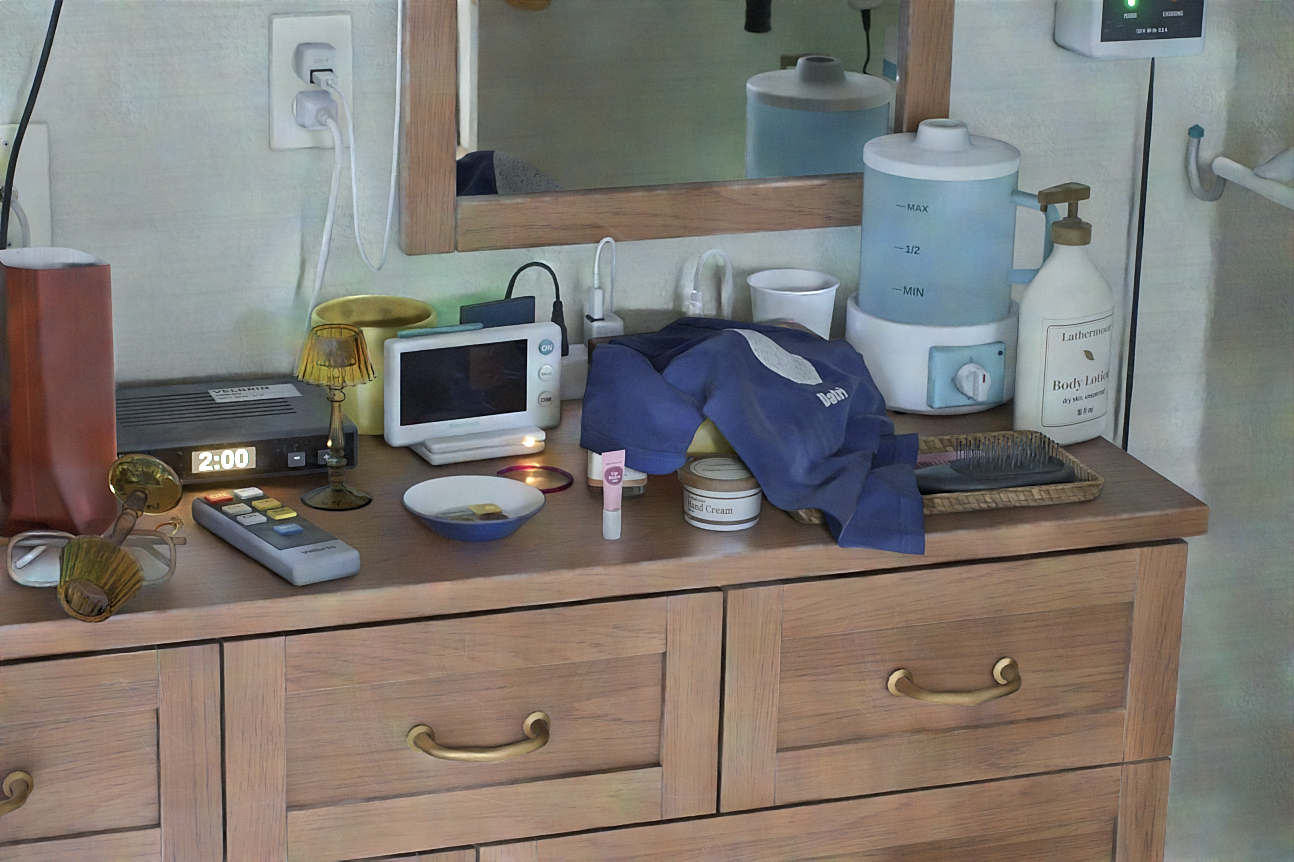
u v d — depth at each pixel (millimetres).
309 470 2652
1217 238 3141
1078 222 2748
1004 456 2633
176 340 2824
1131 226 3105
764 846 2610
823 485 2581
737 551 2521
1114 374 3147
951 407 2836
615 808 2554
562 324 2865
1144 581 2656
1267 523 3255
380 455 2717
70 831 2416
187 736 2416
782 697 2584
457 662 2472
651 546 2527
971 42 2993
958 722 2646
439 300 2894
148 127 2761
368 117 2823
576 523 2572
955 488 2624
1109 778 2701
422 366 2683
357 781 2482
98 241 2776
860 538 2549
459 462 2705
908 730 2632
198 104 2770
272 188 2813
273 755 2444
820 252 3004
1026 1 3000
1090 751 2687
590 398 2594
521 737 2518
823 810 2618
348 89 2805
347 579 2443
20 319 2440
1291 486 3252
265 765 2444
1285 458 3240
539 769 2531
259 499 2545
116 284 2792
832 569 2550
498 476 2674
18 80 2713
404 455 2719
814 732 2604
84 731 2396
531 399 2735
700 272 2899
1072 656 2664
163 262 2800
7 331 2450
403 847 2503
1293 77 3117
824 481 2591
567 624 2494
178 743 2415
